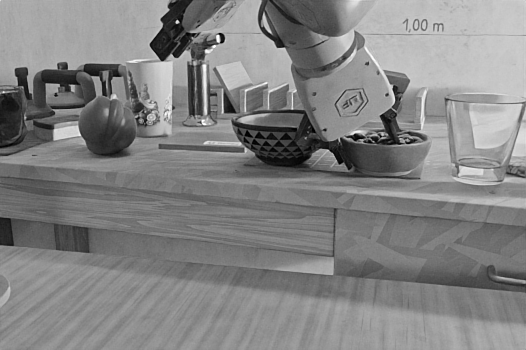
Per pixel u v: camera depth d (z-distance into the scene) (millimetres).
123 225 873
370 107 707
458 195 705
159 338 554
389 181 764
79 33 1456
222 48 1353
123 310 606
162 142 953
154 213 852
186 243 1512
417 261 729
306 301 623
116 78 1456
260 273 690
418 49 1223
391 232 730
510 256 693
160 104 1021
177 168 831
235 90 1219
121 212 869
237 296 635
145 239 1547
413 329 568
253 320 586
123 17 1410
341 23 520
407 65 1238
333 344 543
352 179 773
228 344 544
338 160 775
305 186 743
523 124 1139
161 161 870
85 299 630
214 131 1085
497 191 720
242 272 693
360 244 746
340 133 720
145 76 999
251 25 1319
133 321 585
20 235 1674
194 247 1507
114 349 536
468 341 547
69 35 1466
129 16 1404
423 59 1225
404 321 583
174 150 938
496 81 1193
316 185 747
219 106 1199
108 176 818
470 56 1196
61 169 840
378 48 1247
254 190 756
